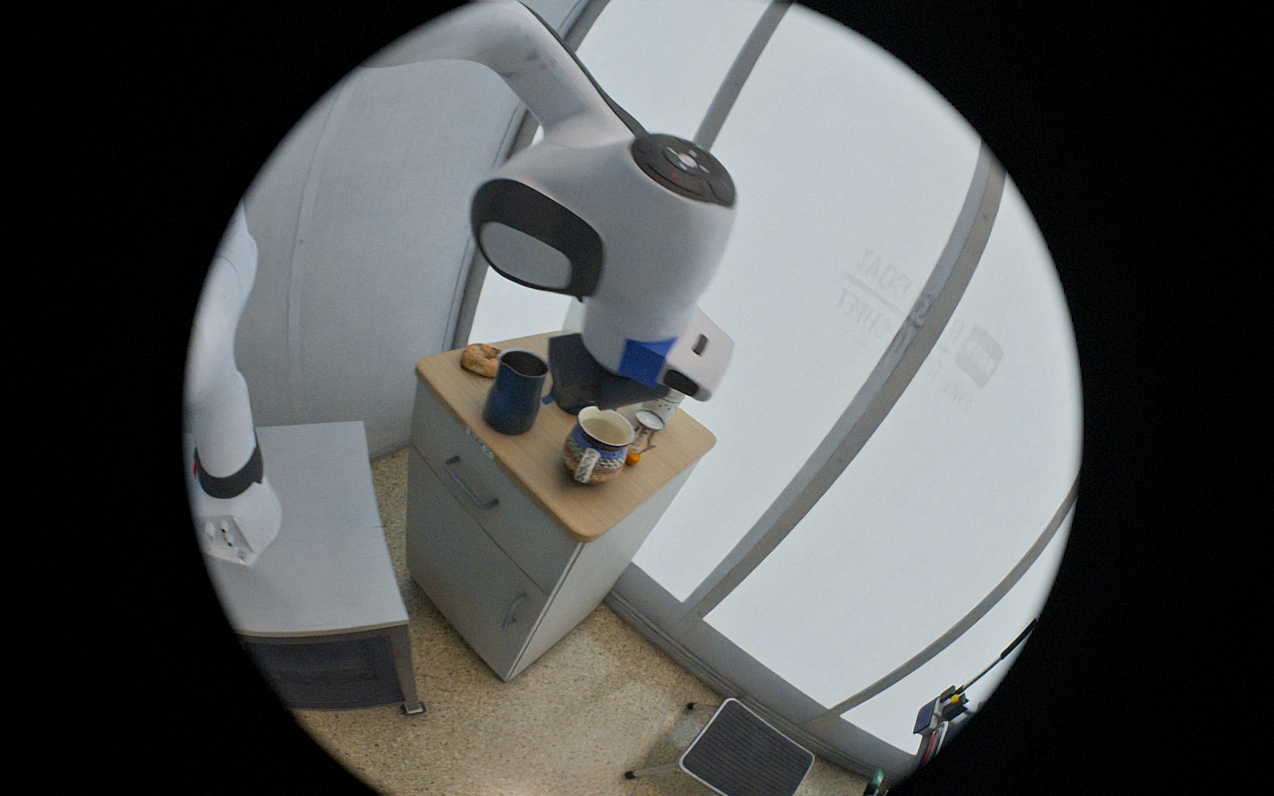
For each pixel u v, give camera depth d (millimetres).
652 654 1247
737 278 834
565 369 372
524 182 230
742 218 786
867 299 703
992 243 509
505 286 1188
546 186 230
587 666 1132
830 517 863
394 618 435
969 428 645
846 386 774
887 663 852
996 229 490
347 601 416
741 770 776
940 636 751
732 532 1011
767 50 600
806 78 592
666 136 220
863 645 884
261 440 503
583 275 260
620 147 212
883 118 545
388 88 585
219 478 293
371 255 912
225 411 270
